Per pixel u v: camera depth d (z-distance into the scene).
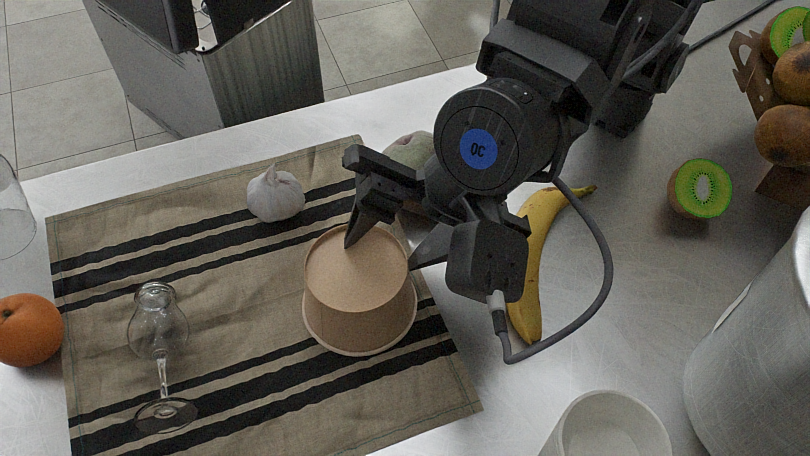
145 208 0.631
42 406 0.527
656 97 0.719
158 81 1.652
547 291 0.588
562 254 0.609
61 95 1.950
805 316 0.372
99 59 2.035
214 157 0.668
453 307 0.578
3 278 0.590
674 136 0.689
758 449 0.455
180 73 1.520
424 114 0.702
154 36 1.352
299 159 0.666
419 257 0.565
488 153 0.377
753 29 0.782
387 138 0.684
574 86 0.389
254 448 0.510
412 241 0.615
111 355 0.550
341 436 0.515
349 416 0.524
